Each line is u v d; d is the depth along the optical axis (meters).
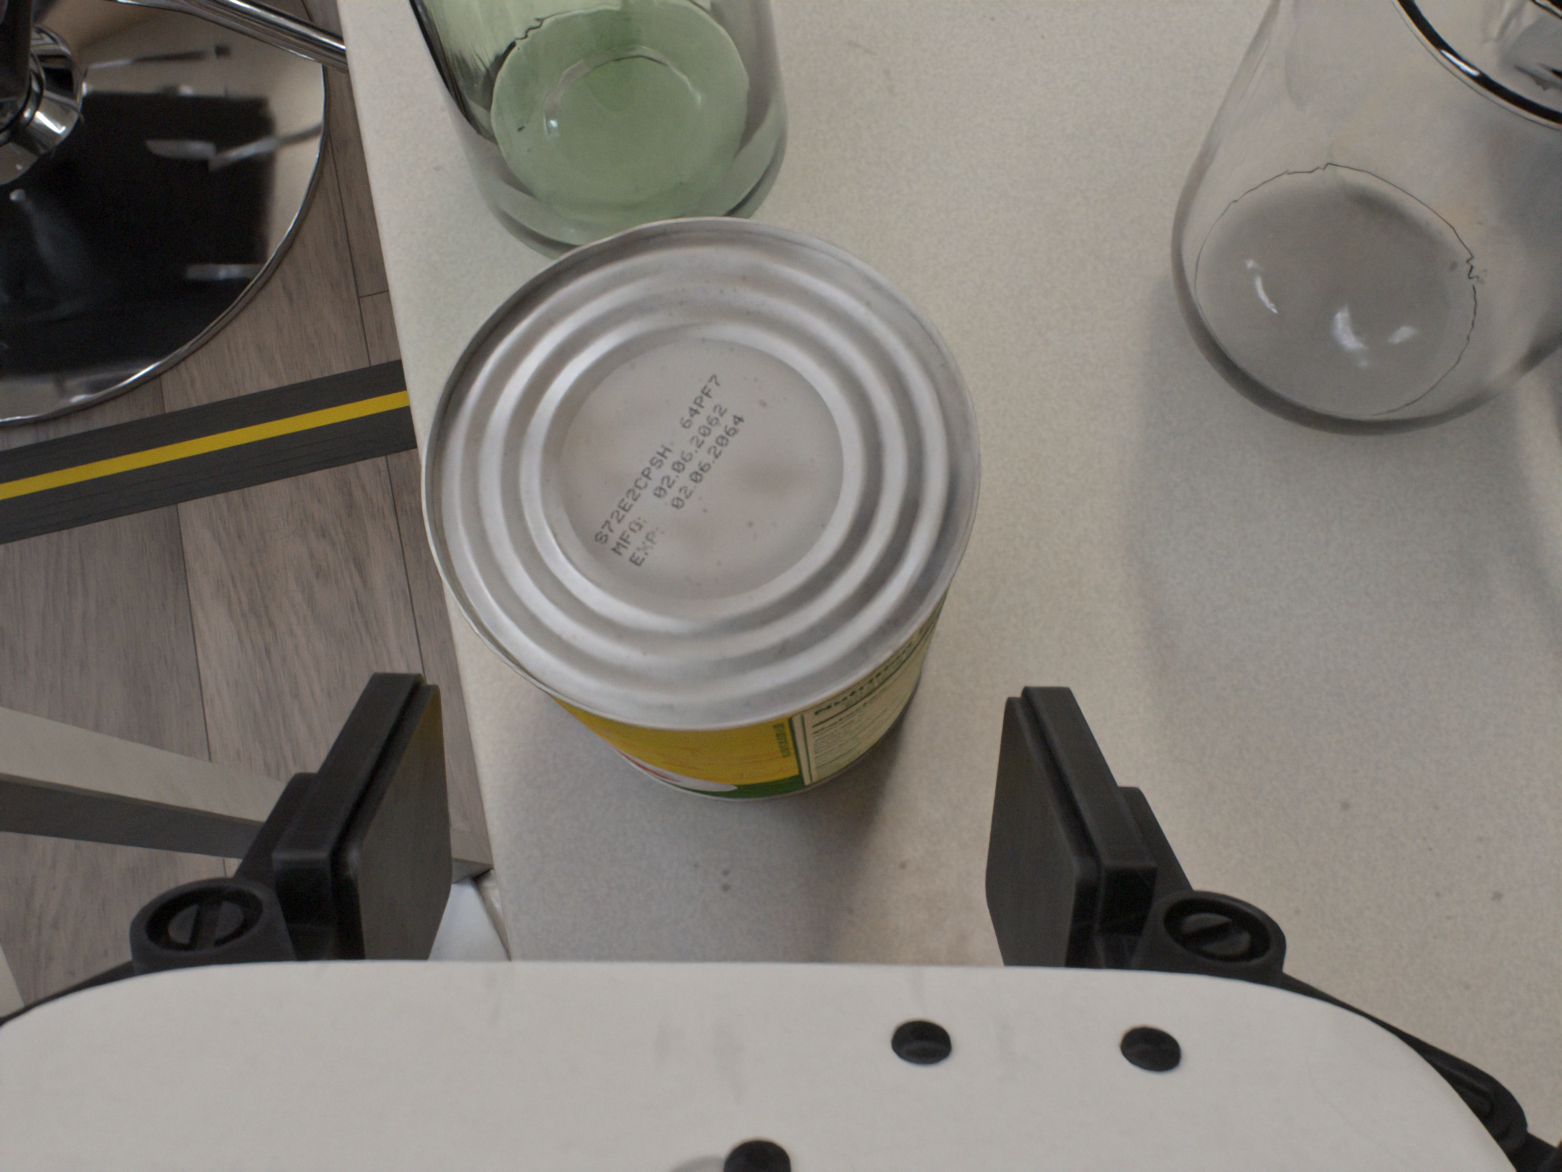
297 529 1.133
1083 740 0.148
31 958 1.052
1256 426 0.290
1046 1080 0.083
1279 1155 0.079
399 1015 0.086
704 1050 0.084
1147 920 0.122
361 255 1.195
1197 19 0.315
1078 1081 0.083
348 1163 0.075
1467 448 0.287
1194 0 0.316
